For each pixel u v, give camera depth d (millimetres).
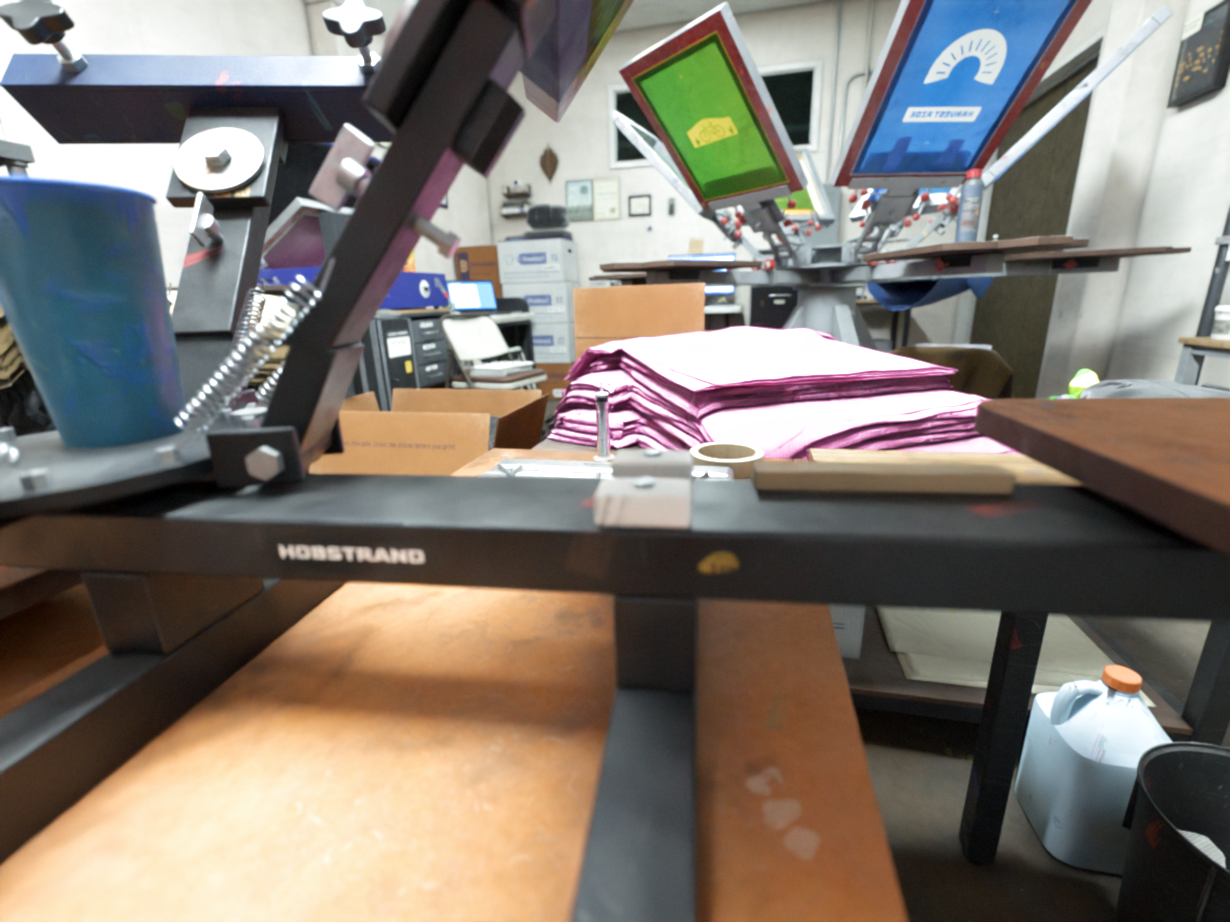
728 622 393
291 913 213
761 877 221
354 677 347
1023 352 3701
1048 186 3463
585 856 191
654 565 249
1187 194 2216
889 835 878
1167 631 1365
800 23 4291
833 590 241
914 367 999
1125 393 855
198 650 327
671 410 999
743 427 852
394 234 286
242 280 456
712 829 241
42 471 253
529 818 249
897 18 1469
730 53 1649
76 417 322
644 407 1105
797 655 355
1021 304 3753
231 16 2625
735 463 688
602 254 5130
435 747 290
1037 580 227
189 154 473
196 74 486
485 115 285
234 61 495
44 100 483
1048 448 293
